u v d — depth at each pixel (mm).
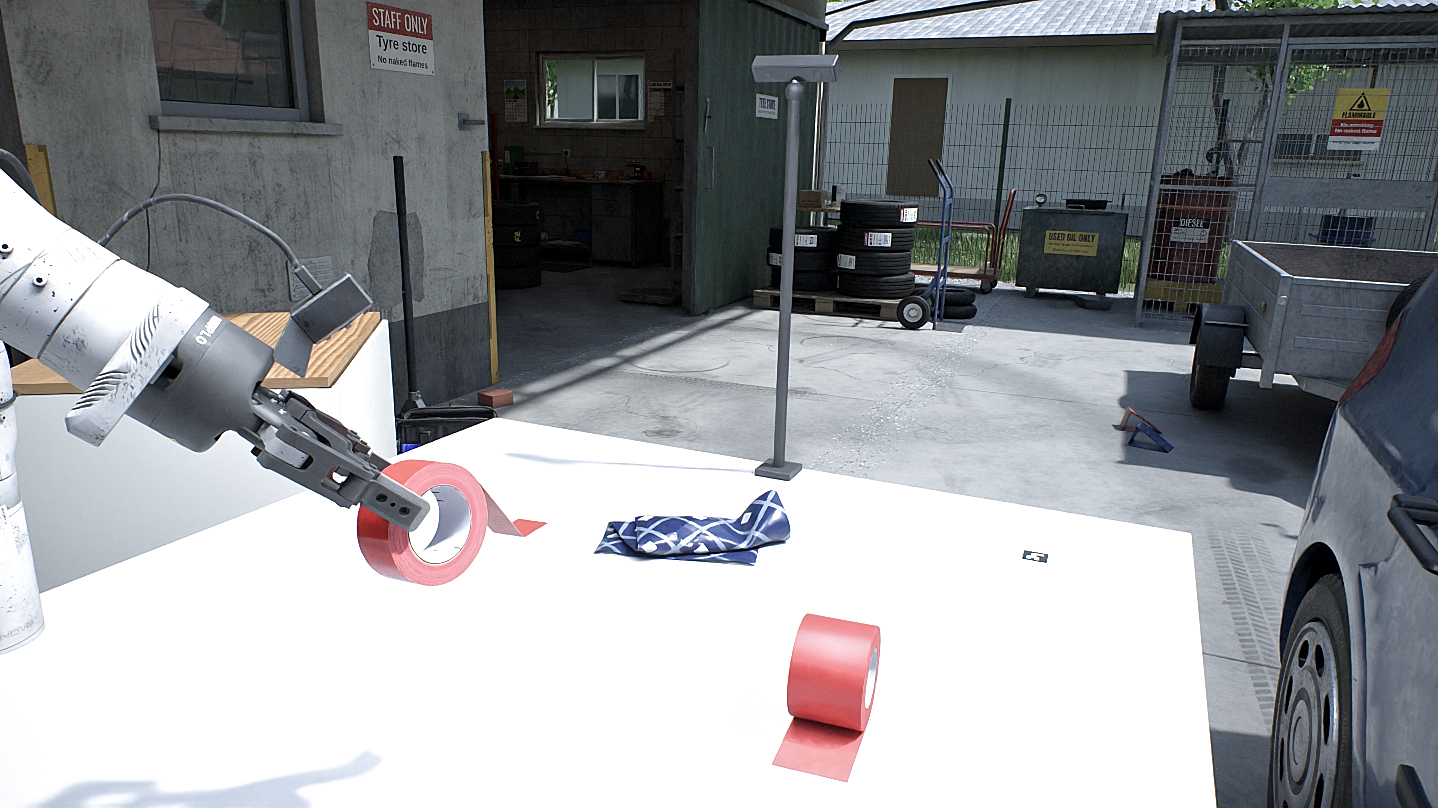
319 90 3683
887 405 4755
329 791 733
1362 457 1547
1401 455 1393
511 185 10968
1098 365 5813
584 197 10631
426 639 961
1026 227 8375
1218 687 2277
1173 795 754
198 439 528
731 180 7359
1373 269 5184
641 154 10230
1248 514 3407
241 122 3312
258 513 1271
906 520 1307
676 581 1104
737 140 7375
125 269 511
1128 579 1141
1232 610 2672
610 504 1337
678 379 5176
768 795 742
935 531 1272
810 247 7448
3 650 912
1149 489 3639
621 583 1095
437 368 4522
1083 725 844
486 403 4517
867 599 1072
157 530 1842
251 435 528
